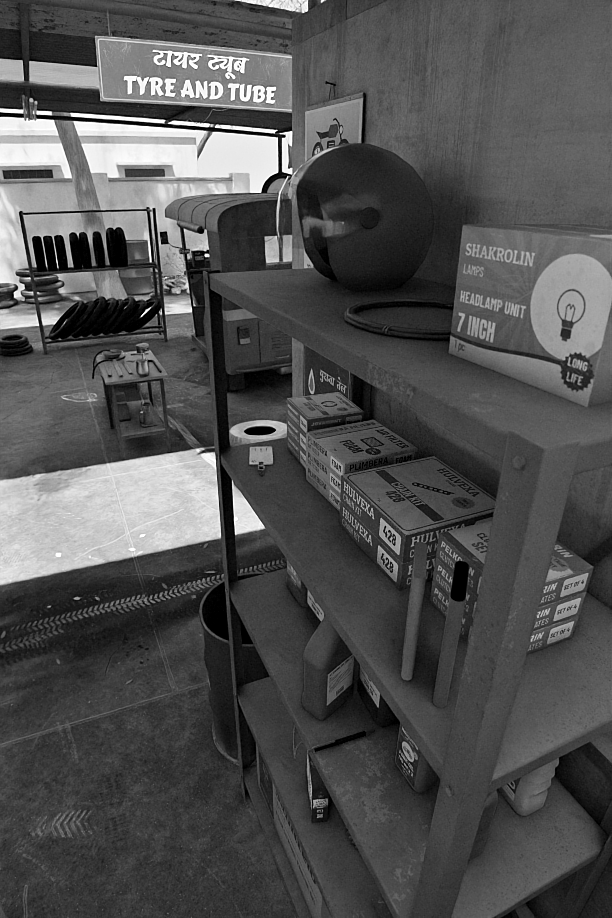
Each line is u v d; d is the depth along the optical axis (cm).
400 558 82.4
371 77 113.0
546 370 49.5
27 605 266.5
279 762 141.5
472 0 84.5
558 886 103.6
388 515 84.6
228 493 134.6
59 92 477.4
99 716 211.7
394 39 103.9
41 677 227.5
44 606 265.8
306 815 129.1
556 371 48.6
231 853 167.5
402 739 95.1
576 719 63.8
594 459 41.3
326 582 86.1
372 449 104.0
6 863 162.2
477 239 53.5
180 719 211.1
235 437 350.4
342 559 91.4
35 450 420.0
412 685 68.4
